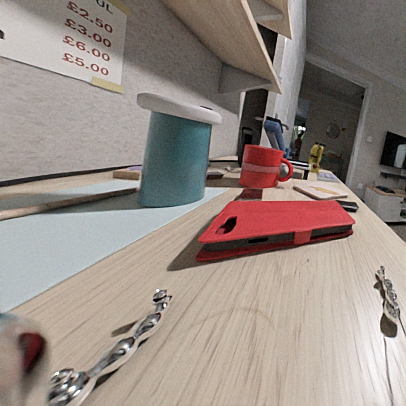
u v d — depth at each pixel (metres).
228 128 0.569
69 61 0.181
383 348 0.078
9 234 0.094
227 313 0.079
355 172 1.988
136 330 0.061
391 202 1.727
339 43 1.571
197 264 0.103
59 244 0.095
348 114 3.338
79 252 0.093
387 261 0.150
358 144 1.924
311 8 1.247
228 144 0.591
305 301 0.094
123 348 0.055
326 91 2.890
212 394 0.054
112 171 0.220
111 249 0.099
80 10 0.182
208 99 0.433
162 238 0.118
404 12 1.119
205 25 0.305
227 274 0.100
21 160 0.163
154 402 0.050
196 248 0.116
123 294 0.077
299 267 0.119
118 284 0.081
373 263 0.142
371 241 0.181
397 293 0.114
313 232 0.155
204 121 0.168
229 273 0.101
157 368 0.057
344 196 0.338
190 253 0.110
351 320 0.088
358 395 0.061
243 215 0.148
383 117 2.033
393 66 1.751
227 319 0.076
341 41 1.538
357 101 3.059
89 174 0.197
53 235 0.100
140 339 0.061
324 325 0.083
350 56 1.700
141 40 0.250
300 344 0.073
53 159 0.184
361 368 0.069
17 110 0.156
